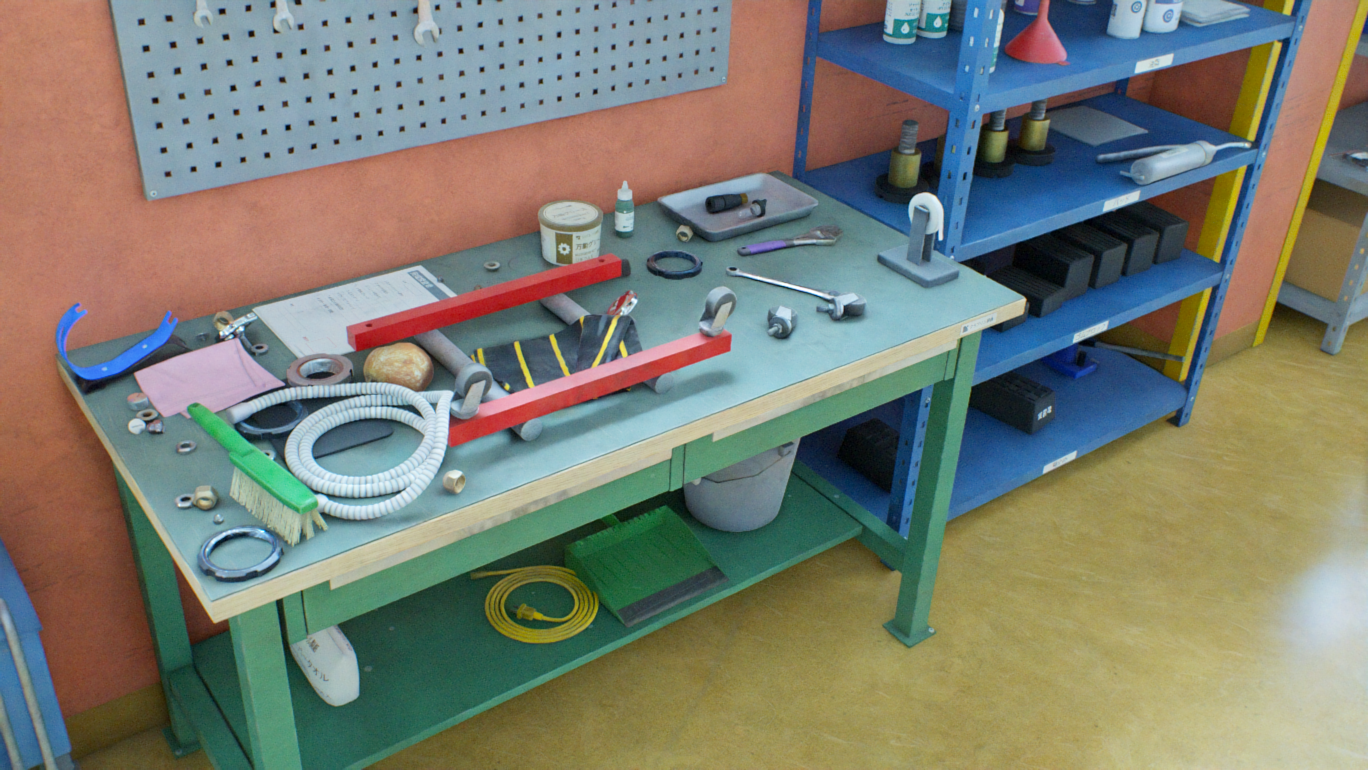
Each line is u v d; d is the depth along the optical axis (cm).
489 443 180.9
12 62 174.7
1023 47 252.5
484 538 180.0
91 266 193.4
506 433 183.2
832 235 242.4
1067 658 264.8
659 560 255.3
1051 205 267.9
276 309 210.2
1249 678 262.3
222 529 162.0
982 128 278.4
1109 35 270.4
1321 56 330.6
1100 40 266.9
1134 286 309.5
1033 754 242.2
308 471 171.3
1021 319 289.4
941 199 242.6
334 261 217.9
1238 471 326.1
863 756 239.8
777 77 260.6
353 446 178.3
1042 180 279.4
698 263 229.8
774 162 270.7
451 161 223.1
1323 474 326.7
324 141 205.4
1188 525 305.7
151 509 165.4
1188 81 334.5
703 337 196.3
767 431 207.7
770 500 262.1
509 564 252.8
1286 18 288.6
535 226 240.3
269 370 194.8
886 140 289.0
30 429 198.8
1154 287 309.5
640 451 184.0
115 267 195.7
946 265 232.4
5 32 172.5
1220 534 303.2
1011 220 260.3
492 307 205.6
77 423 203.0
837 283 228.3
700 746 240.1
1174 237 318.5
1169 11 271.3
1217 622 276.5
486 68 217.3
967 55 227.8
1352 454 335.2
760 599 276.1
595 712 246.2
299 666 226.6
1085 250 305.9
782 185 258.3
